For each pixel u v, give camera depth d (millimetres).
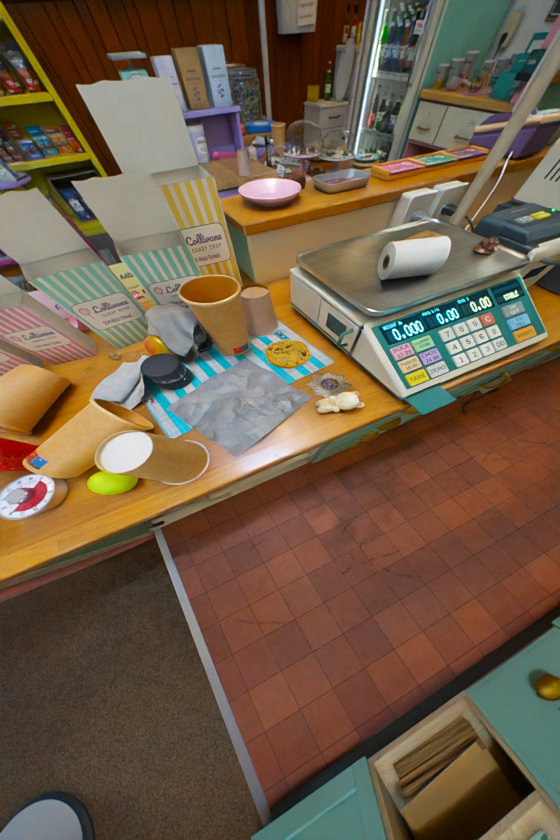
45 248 300
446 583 953
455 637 873
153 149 326
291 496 1135
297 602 936
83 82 1841
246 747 758
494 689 695
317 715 787
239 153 1075
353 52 2053
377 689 813
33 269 313
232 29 1892
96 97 273
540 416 1309
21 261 300
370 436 809
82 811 701
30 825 655
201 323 336
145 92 283
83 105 1927
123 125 298
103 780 733
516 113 285
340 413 351
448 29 1393
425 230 397
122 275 444
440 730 691
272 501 1126
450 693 782
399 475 1171
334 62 2264
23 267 306
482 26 1439
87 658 872
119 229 314
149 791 720
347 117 2422
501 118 467
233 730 775
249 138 1385
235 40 1942
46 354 388
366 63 1694
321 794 639
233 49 1976
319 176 439
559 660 694
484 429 1280
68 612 940
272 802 704
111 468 214
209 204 360
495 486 1132
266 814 693
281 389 371
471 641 866
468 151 488
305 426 342
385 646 866
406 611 913
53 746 770
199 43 1888
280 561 1006
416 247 285
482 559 989
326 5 1968
